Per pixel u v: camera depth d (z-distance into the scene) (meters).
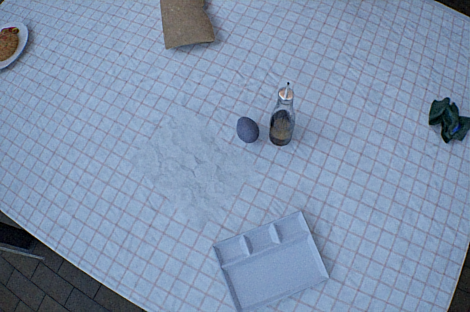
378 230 0.912
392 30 1.131
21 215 0.970
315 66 1.090
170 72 1.107
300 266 0.885
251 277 0.883
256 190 0.967
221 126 1.035
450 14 1.154
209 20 1.135
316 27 1.143
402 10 1.161
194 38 1.094
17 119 1.083
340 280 0.875
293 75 1.082
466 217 0.906
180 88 1.085
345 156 0.987
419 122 1.011
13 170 1.021
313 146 1.001
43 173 1.013
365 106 1.036
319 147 0.999
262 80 1.080
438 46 1.104
